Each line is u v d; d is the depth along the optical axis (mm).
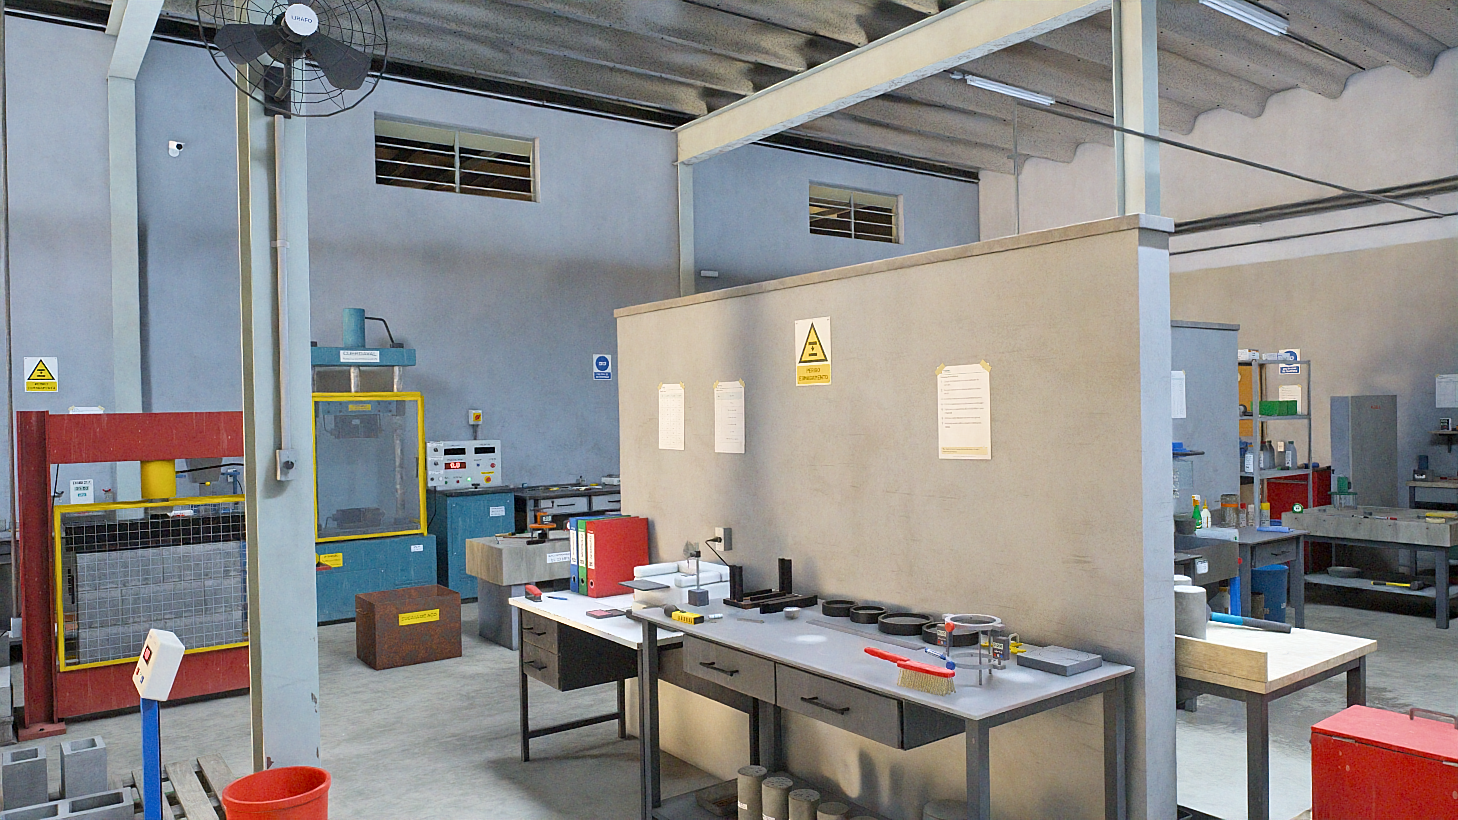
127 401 7278
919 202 12431
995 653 2499
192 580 5445
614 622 3972
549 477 9424
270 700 3104
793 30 8080
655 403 4636
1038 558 2926
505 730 4980
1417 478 8477
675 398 4494
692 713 4438
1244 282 10304
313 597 3182
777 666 2919
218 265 7758
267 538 3102
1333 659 2791
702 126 9934
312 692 3178
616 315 4890
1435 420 8933
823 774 3726
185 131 7624
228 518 5667
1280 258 10004
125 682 5283
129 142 7291
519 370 9250
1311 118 9733
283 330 3104
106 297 7313
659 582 3930
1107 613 2744
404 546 7859
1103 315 2735
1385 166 9215
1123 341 2688
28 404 7028
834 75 8348
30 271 7038
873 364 3466
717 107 9732
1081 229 2772
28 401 7028
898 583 3391
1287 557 5901
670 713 4586
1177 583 2947
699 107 9630
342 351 7760
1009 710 2385
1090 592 2786
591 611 4130
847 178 11711
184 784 3922
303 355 3168
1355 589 7957
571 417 9564
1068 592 2845
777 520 3918
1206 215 10616
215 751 4736
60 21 7147
